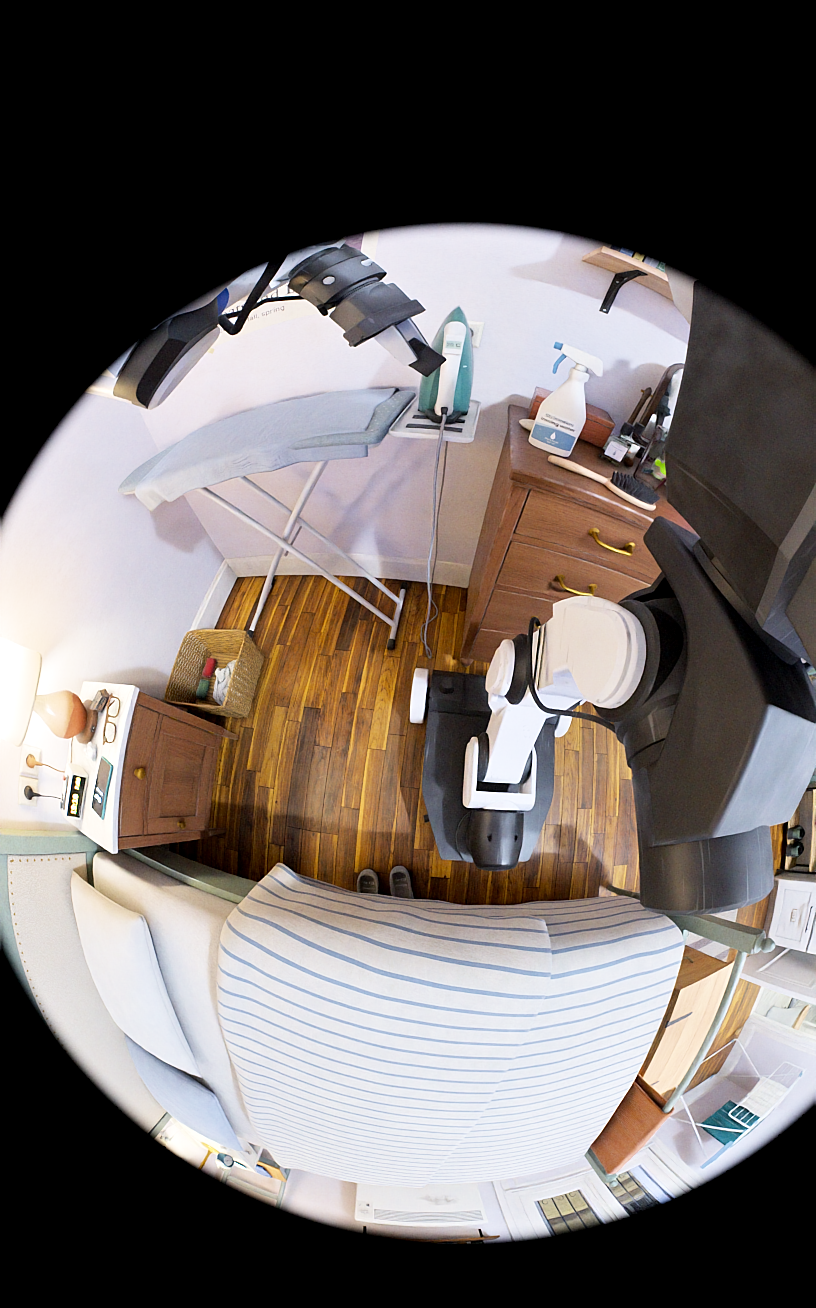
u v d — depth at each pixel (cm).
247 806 97.2
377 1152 24.3
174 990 34.7
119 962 23.8
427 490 80.4
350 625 118.8
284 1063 32.8
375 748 109.9
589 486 38.6
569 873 109.8
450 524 95.5
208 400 27.3
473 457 66.8
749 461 5.1
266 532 64.2
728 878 12.4
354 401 37.6
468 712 98.6
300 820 99.9
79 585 30.0
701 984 62.2
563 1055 44.4
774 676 10.6
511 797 78.5
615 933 60.2
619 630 19.6
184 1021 31.8
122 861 45.5
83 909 24.2
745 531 7.4
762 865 11.8
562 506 43.6
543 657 45.2
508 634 91.7
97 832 34.8
